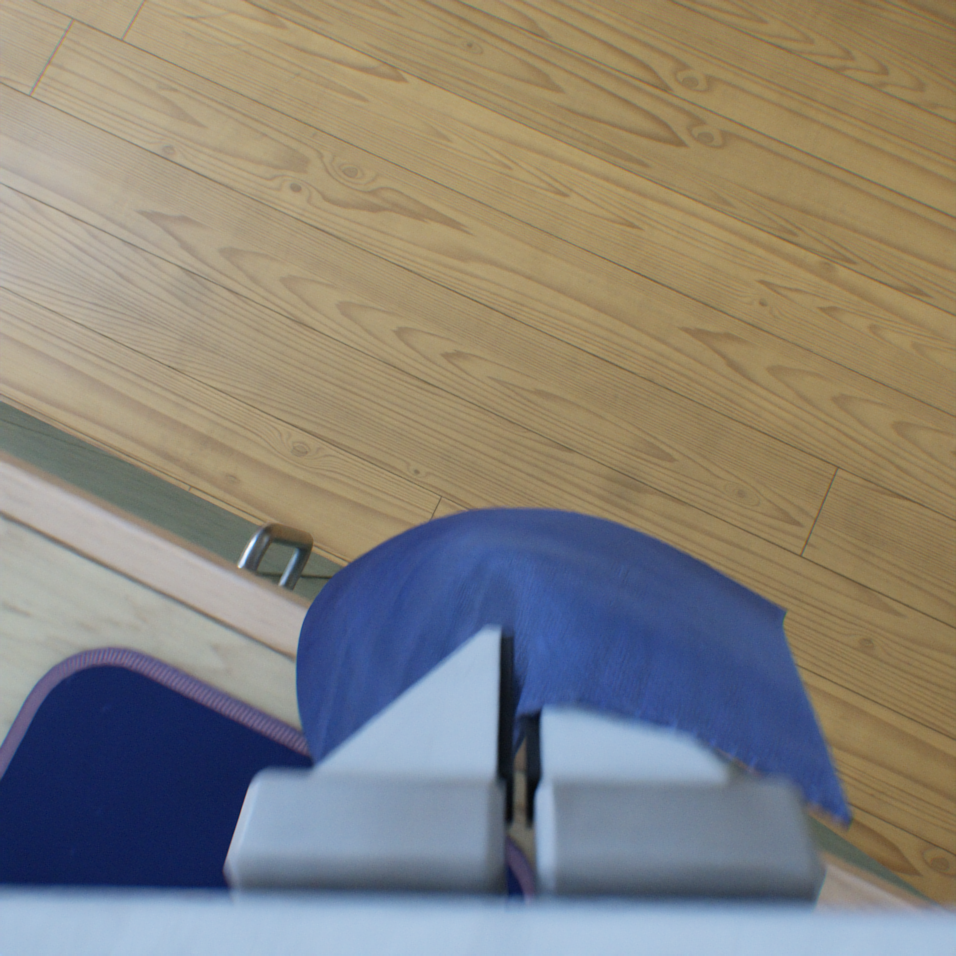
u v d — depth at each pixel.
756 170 1.234
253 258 1.218
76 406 1.189
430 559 0.164
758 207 1.227
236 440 1.182
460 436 1.183
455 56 1.259
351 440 1.182
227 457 1.179
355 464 1.178
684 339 1.201
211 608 0.262
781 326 1.203
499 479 1.174
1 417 0.776
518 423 1.185
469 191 1.231
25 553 0.264
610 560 0.154
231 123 1.245
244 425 1.185
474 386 1.192
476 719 0.099
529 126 1.244
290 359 1.198
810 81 1.253
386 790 0.086
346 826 0.083
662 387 1.192
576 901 0.080
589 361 1.197
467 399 1.190
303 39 1.263
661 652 0.113
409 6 1.270
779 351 1.198
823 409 1.187
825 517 1.167
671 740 0.095
